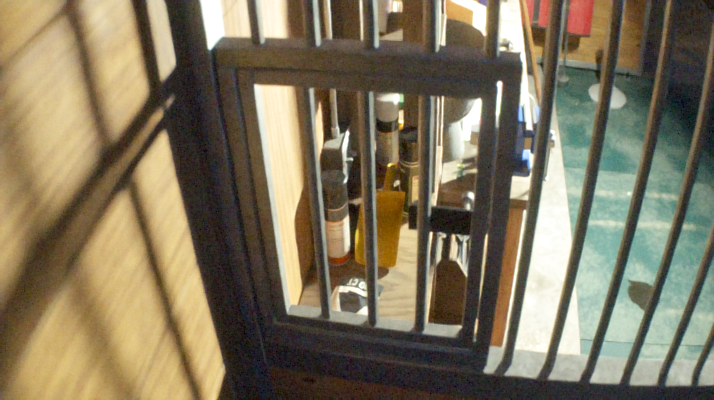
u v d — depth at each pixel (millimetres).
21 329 462
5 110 428
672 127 3704
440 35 1440
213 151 824
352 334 989
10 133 437
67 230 527
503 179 751
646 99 3972
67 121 515
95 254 577
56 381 514
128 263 643
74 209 537
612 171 3409
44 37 468
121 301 632
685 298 2641
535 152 731
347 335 988
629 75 4226
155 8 652
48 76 480
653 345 2475
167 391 750
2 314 436
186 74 746
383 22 1442
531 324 2662
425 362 967
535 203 765
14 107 439
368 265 897
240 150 827
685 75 4217
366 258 892
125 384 644
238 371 1007
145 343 689
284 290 973
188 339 807
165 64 690
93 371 579
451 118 1906
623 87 4101
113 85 587
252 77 765
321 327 993
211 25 739
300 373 1065
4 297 439
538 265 2922
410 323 963
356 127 1545
